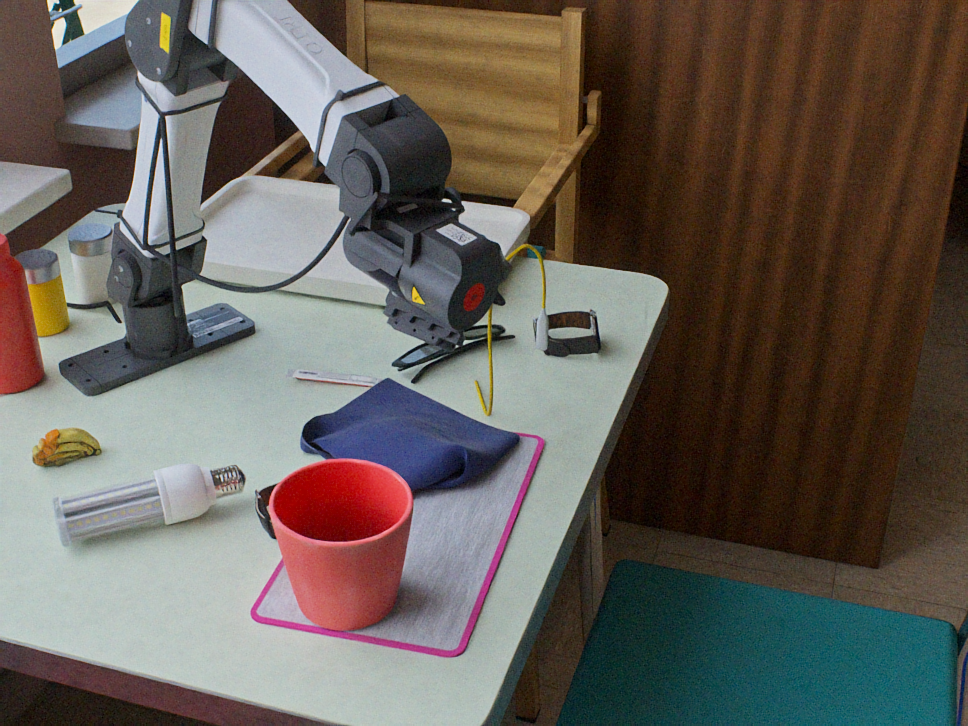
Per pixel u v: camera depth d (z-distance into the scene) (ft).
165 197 3.872
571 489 3.719
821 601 4.591
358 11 6.082
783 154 6.152
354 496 3.314
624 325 4.556
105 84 6.265
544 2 6.154
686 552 7.279
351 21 6.115
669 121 6.250
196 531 3.555
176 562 3.440
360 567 3.042
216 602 3.302
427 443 3.719
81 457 3.854
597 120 6.023
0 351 4.085
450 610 3.261
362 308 4.673
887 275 6.283
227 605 3.292
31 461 3.847
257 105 7.703
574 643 6.646
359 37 6.139
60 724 6.163
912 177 6.010
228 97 7.344
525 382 4.228
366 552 3.018
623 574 4.727
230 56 3.362
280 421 4.032
